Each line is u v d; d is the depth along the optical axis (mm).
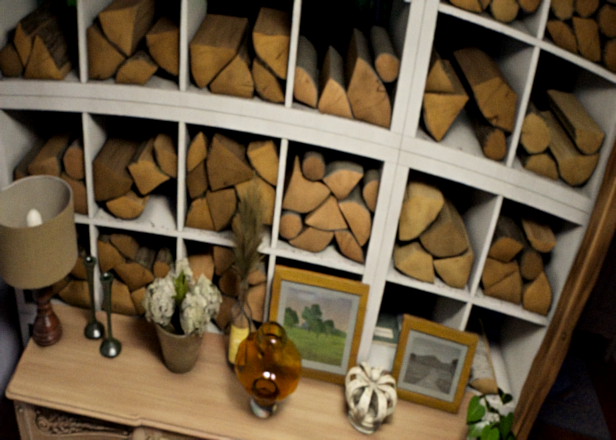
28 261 1876
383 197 1814
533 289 1868
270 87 1701
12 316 2487
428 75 1570
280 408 2064
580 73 1641
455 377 2023
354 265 2000
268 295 2149
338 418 2048
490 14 1439
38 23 1802
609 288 3695
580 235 1676
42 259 1887
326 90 1667
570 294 1731
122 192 2036
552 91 1702
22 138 2122
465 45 5263
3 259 1903
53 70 1796
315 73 1746
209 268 2149
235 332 2052
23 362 2156
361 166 1856
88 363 2162
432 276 1949
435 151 1674
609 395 3836
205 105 1767
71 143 2124
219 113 1774
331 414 2058
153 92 1773
